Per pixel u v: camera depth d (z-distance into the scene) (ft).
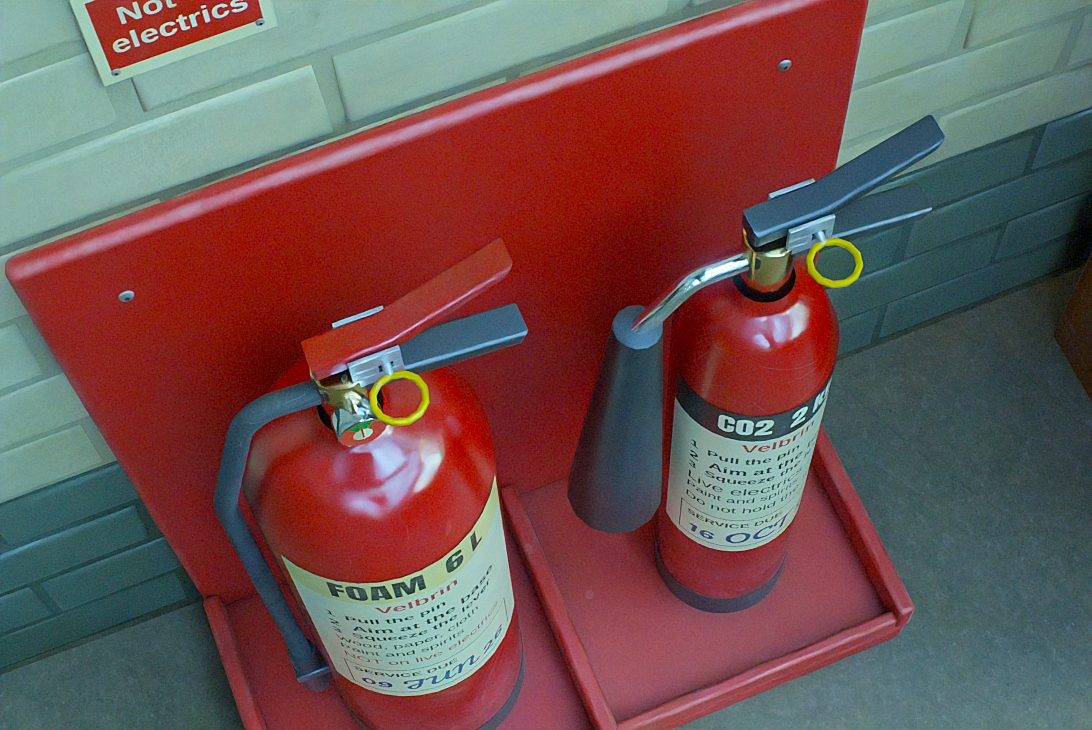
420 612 3.679
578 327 4.277
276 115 3.275
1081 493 5.116
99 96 3.041
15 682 4.957
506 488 4.925
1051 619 4.940
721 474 4.016
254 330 3.711
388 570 3.427
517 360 4.303
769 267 3.410
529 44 3.398
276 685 4.815
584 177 3.695
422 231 3.633
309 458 3.346
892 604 4.759
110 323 3.473
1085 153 4.803
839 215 3.463
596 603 4.896
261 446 3.410
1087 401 5.254
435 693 4.211
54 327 3.406
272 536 3.459
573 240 3.905
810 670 4.841
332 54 3.203
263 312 3.663
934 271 5.065
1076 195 5.024
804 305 3.572
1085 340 5.143
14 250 3.328
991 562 5.028
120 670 4.966
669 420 4.064
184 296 3.495
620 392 3.651
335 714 4.772
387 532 3.367
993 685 4.858
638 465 3.911
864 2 3.524
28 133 3.048
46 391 3.791
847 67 3.715
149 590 4.892
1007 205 4.871
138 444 3.935
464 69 3.385
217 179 3.394
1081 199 5.042
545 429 4.715
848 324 5.160
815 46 3.596
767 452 3.890
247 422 3.211
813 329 3.586
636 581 4.922
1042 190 4.876
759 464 3.944
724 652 4.816
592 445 3.895
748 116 3.735
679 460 4.117
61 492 4.199
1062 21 4.119
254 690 4.810
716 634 4.841
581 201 3.774
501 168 3.544
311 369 3.105
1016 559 5.029
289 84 3.211
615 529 4.161
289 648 4.220
